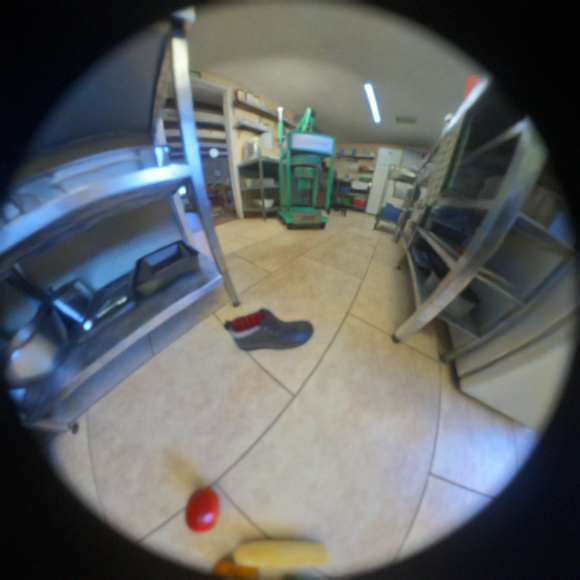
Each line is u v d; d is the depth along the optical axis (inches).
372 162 99.51
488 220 3.72
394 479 3.92
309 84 29.59
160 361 13.00
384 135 65.75
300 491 4.62
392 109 33.29
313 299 22.82
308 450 7.47
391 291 24.23
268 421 9.63
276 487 4.92
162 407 8.86
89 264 11.94
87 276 12.06
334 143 31.91
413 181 46.86
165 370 12.24
